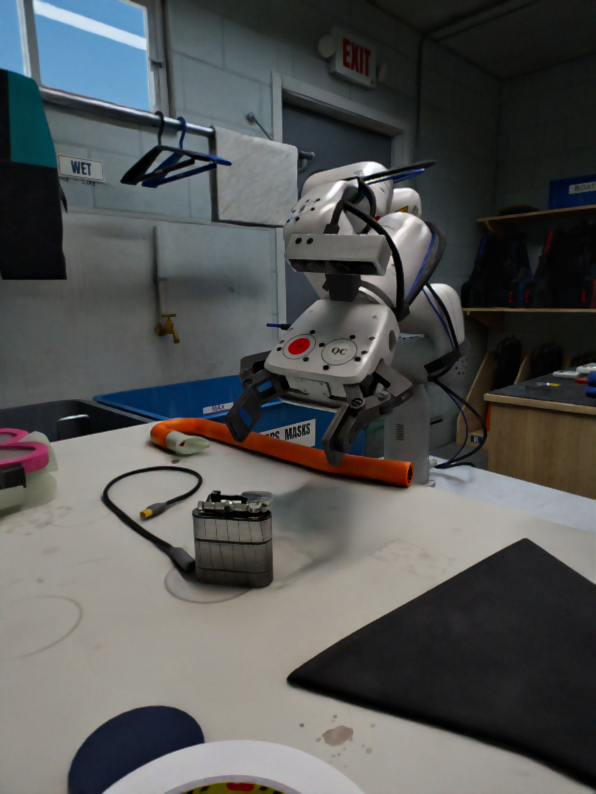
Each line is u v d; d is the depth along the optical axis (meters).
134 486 0.596
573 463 1.501
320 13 2.514
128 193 1.965
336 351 0.447
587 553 0.427
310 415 1.876
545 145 3.650
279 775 0.178
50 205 1.441
